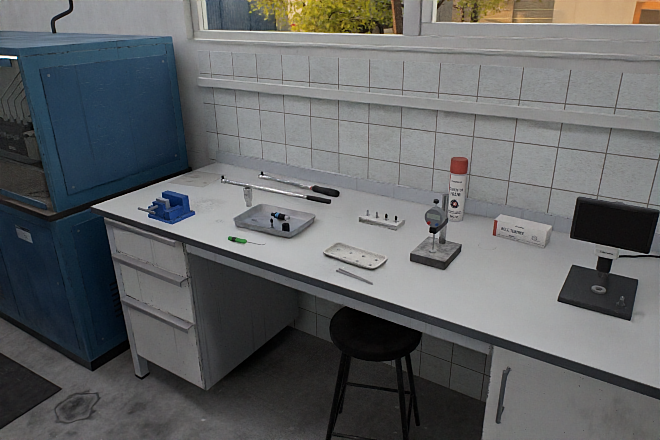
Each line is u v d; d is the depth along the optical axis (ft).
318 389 7.852
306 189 7.516
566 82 5.540
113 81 7.445
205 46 8.241
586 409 4.067
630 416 3.887
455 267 5.270
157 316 6.987
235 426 7.189
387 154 7.055
